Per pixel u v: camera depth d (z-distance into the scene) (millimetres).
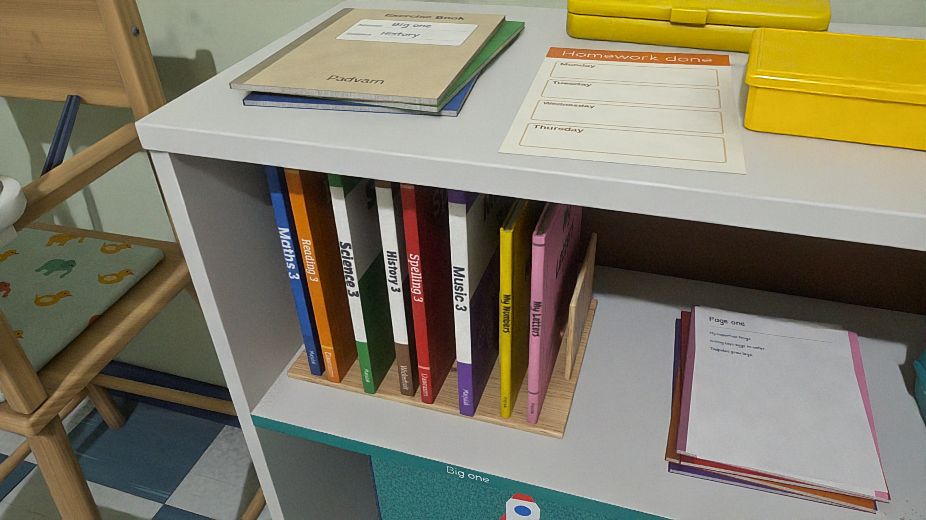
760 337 697
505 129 455
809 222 371
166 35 895
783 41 462
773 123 429
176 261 873
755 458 574
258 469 723
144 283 836
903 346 710
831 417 607
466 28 598
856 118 409
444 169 427
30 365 651
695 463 581
